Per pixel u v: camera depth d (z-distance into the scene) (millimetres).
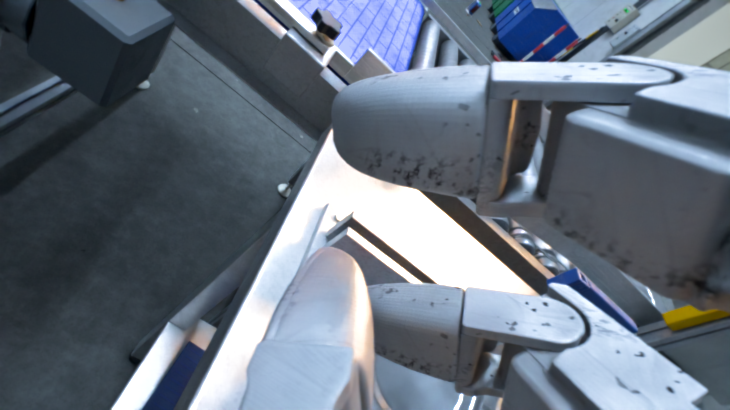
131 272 1101
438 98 69
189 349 800
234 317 288
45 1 431
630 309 852
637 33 4915
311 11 610
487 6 8166
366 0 800
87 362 938
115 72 474
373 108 75
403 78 76
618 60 73
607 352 86
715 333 772
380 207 476
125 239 1135
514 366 89
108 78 479
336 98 82
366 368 60
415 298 105
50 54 473
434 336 98
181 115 1495
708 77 60
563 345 89
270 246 343
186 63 1651
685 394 77
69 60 473
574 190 62
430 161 74
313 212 396
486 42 6152
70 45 460
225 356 268
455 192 76
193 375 275
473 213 650
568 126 60
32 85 1184
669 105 52
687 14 4511
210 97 1643
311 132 610
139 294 1086
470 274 535
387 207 486
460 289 105
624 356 85
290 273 339
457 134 69
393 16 863
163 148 1371
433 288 106
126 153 1271
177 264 1197
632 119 56
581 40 5916
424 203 550
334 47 536
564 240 748
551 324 93
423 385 194
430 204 560
